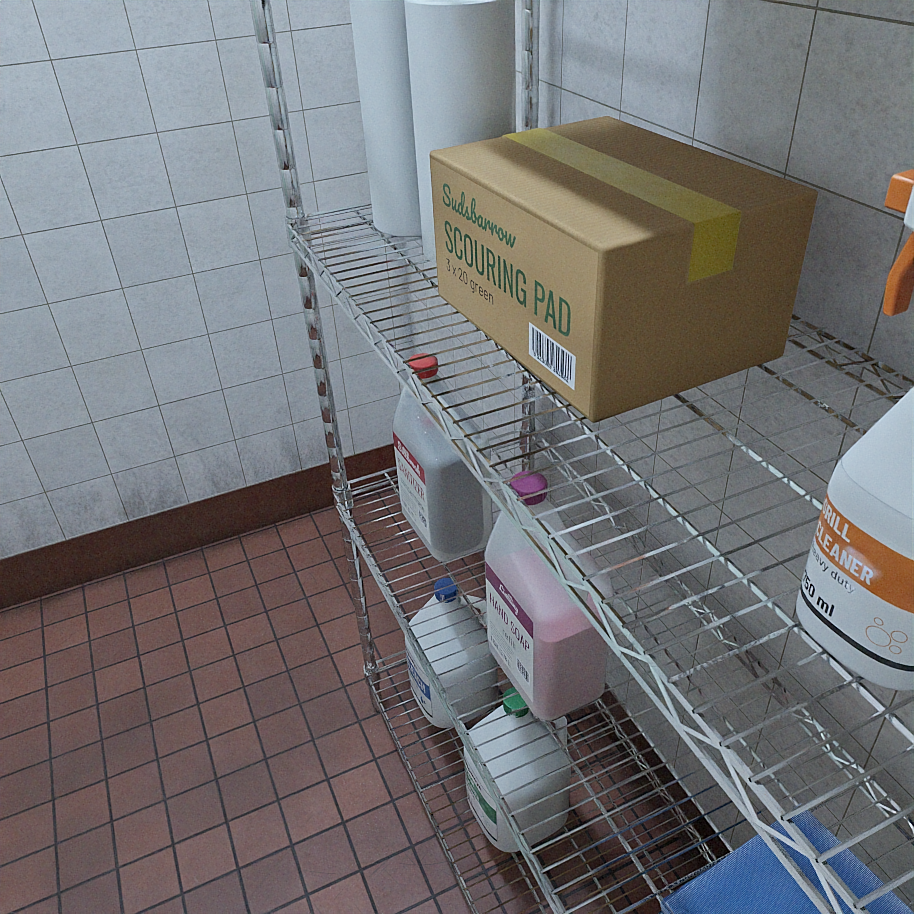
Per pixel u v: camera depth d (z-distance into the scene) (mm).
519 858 1526
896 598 443
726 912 798
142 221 1750
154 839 1587
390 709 1801
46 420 1890
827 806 1099
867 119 751
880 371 817
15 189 1621
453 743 1726
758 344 759
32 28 1499
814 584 495
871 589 454
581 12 1100
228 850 1563
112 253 1759
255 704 1828
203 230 1813
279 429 2163
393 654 1750
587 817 1583
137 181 1705
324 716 1794
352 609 2043
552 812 1368
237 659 1932
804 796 1141
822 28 767
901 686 473
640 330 678
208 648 1963
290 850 1557
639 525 1349
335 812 1614
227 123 1719
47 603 2107
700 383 749
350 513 1462
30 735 1790
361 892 1489
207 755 1730
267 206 1844
